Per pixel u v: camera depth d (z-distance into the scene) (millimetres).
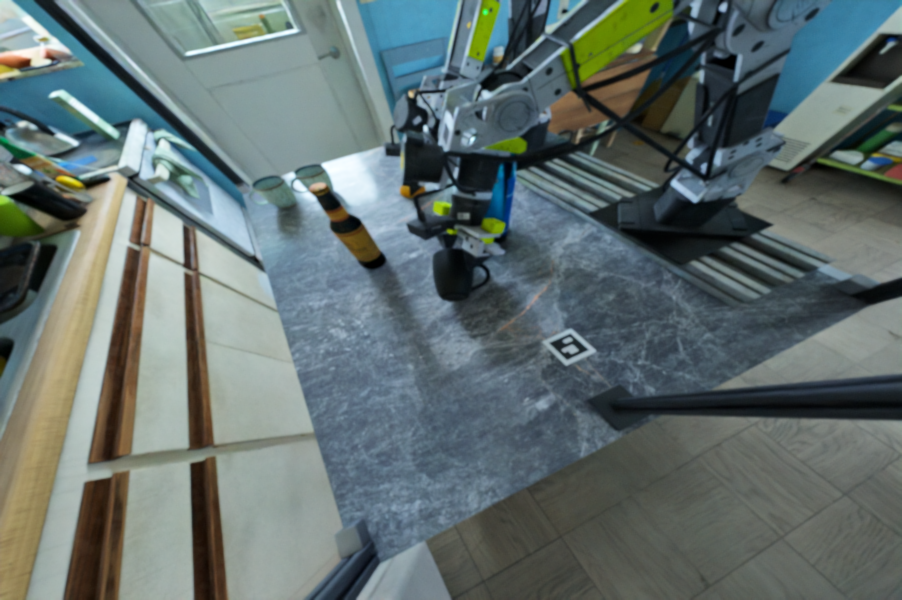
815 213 1606
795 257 450
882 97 1415
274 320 1277
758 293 421
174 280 854
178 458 556
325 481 877
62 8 479
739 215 496
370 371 446
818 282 457
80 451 437
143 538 423
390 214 702
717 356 402
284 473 750
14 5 960
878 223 1513
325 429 399
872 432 962
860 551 799
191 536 479
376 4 1304
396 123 549
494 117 271
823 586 767
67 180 815
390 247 625
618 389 379
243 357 910
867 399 123
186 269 971
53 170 839
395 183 790
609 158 2191
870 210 1575
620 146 2283
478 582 844
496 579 843
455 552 890
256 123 1634
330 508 820
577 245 566
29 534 333
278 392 956
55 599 334
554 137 746
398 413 402
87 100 1195
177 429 573
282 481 727
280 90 1549
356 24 1327
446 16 1447
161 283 797
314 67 1524
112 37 1128
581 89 256
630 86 1668
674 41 2139
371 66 1491
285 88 1550
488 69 268
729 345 410
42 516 350
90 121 1059
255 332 1070
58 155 1084
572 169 670
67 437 434
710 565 814
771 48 249
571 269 530
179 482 515
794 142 1741
